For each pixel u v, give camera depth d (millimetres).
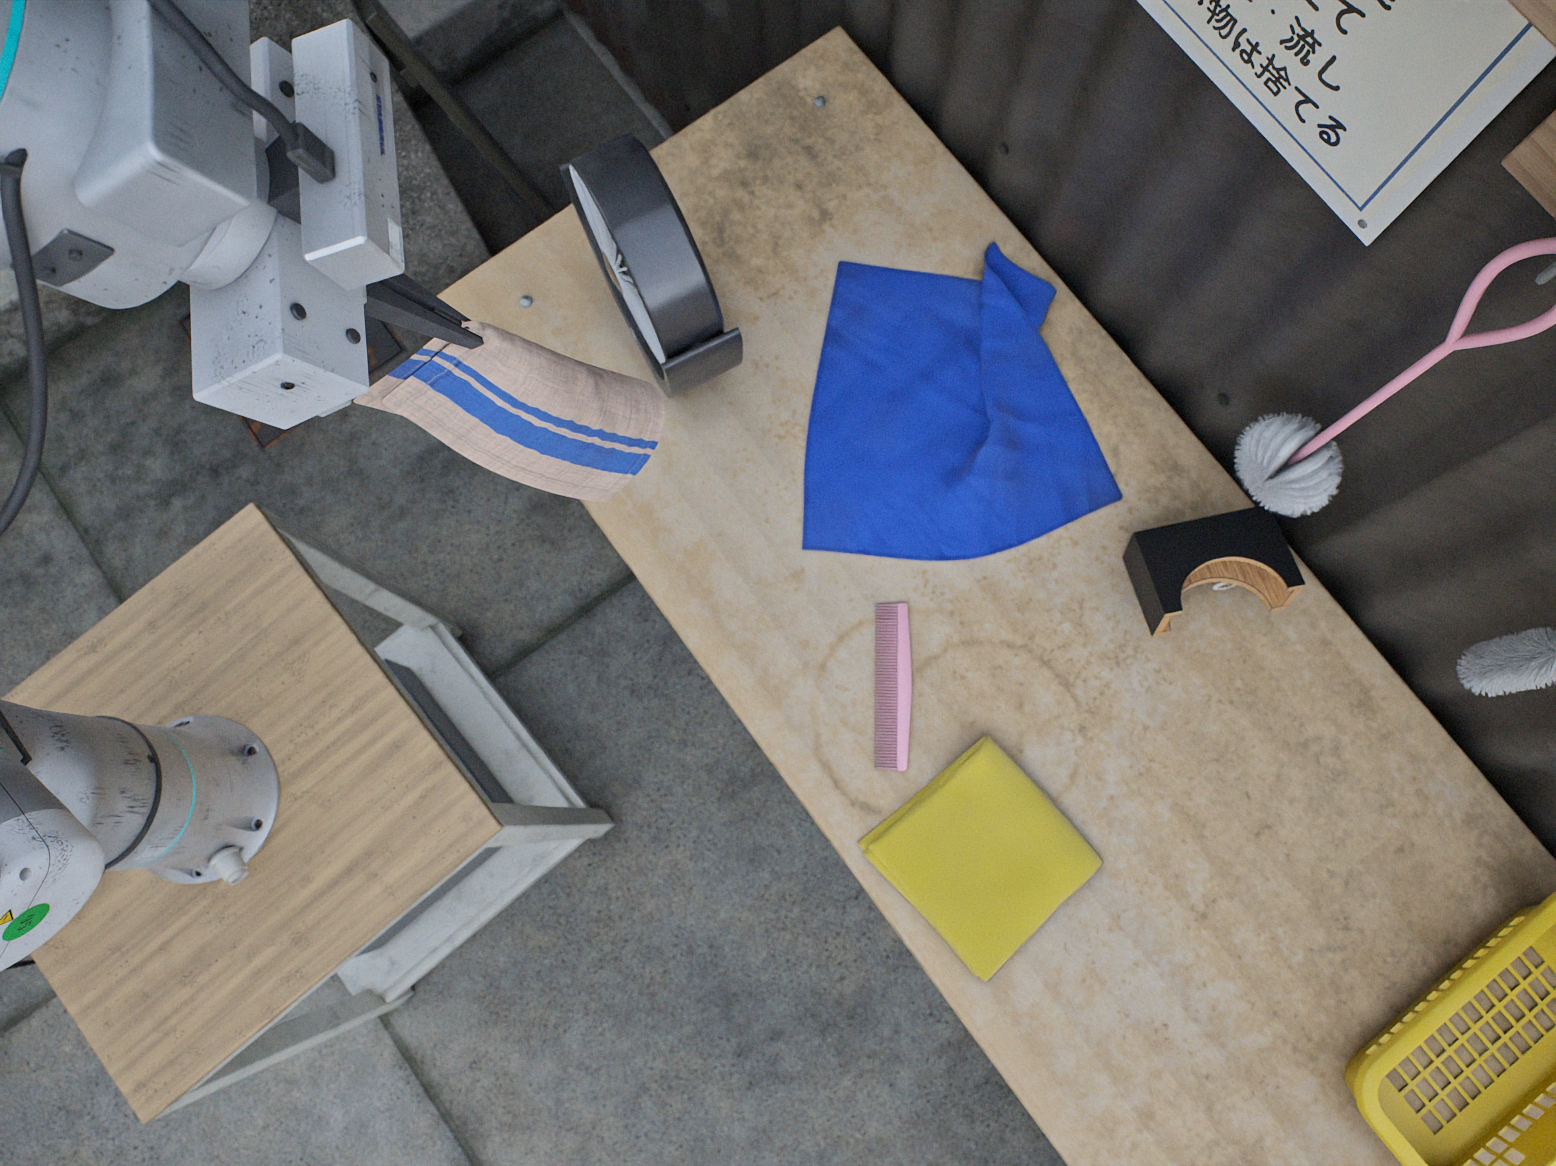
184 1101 1045
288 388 402
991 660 980
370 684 1067
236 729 1050
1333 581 1010
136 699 1070
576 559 1783
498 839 1081
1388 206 657
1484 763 959
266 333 386
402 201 1498
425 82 1346
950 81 1010
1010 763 947
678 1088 1625
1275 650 975
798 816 1696
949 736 969
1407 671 978
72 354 1877
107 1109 1640
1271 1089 906
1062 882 929
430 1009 1656
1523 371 673
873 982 1646
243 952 1022
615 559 1781
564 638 1759
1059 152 951
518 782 1569
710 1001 1647
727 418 1030
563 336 1050
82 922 1031
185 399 1855
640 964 1660
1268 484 821
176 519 1815
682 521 1012
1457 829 941
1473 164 598
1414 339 723
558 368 577
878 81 1093
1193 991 922
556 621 1764
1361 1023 913
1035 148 977
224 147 327
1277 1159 895
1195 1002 920
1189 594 986
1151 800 953
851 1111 1612
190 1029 1010
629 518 1014
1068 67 868
